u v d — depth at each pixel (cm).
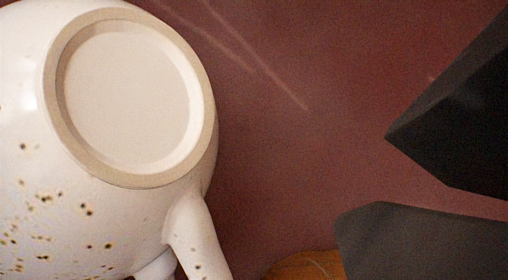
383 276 6.6
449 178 10.2
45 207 18.0
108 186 18.0
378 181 28.0
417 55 30.6
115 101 18.6
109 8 19.0
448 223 5.9
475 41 8.4
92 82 18.5
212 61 25.9
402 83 29.8
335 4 29.2
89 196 18.0
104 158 18.0
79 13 18.8
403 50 30.3
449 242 5.6
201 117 19.5
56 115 17.6
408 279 6.0
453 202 29.5
